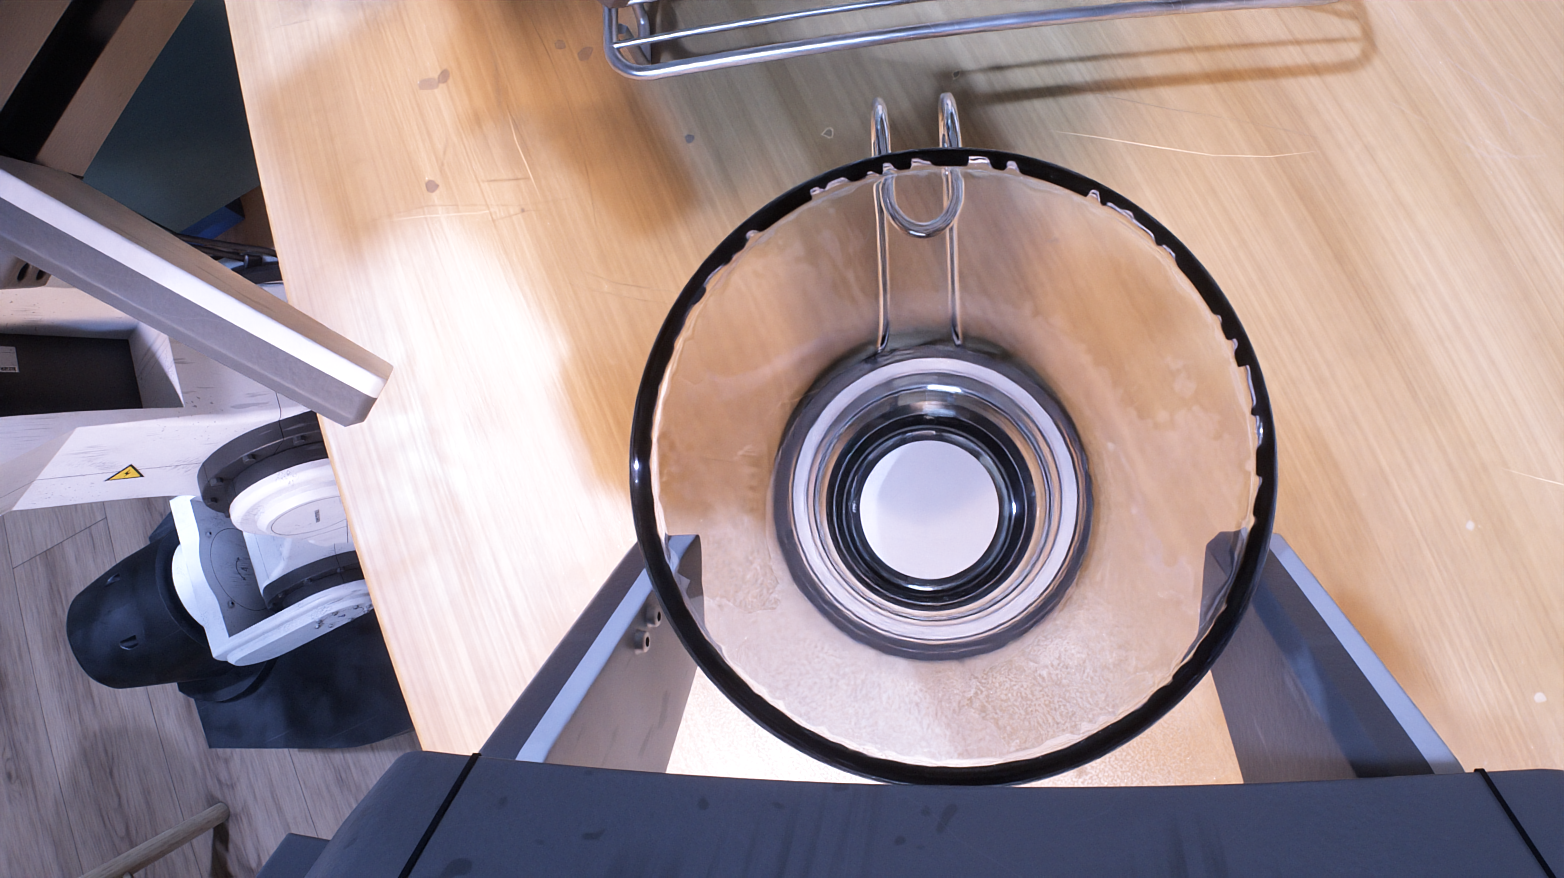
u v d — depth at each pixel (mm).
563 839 57
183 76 879
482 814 59
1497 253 199
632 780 62
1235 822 53
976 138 219
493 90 237
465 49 240
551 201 228
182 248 115
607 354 218
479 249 228
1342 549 191
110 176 953
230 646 805
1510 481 189
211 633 808
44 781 1152
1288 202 207
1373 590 188
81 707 1167
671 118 229
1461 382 194
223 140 997
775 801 59
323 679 959
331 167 238
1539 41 208
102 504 1224
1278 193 208
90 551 1212
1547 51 207
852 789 60
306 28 250
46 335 462
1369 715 75
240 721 961
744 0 233
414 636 210
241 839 1105
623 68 199
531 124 233
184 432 473
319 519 577
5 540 1235
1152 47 219
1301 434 197
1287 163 209
